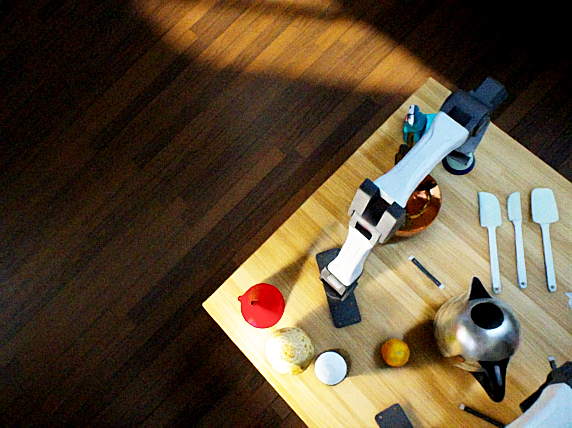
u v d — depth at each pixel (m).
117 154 2.494
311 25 2.468
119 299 2.294
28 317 2.360
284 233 1.331
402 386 1.178
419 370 1.180
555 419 0.745
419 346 1.194
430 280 1.228
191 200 2.351
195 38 2.582
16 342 2.339
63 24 2.781
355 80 2.345
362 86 2.330
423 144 0.867
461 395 1.149
